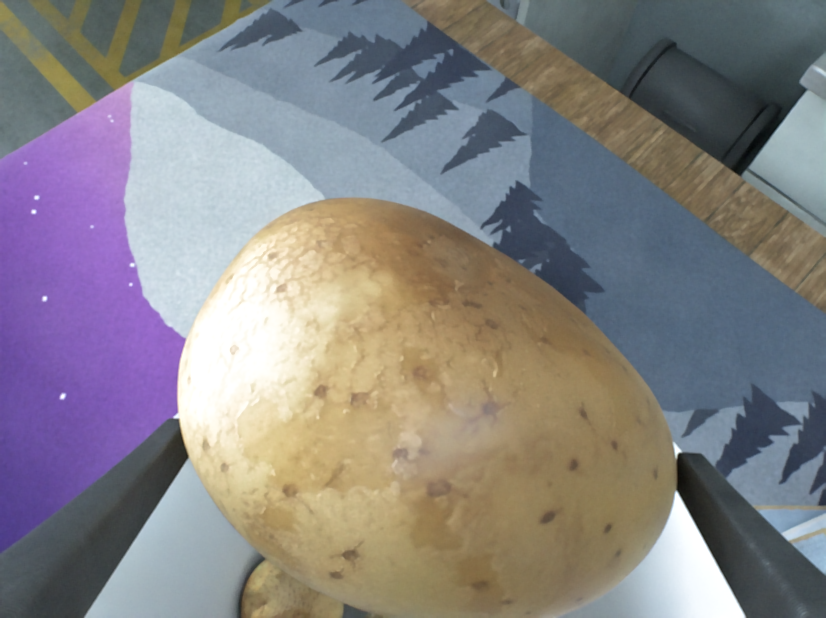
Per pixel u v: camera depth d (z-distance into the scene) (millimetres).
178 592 385
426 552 75
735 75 1441
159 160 823
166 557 359
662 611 361
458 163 835
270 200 801
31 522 623
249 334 82
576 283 760
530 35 950
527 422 77
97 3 1992
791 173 889
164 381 692
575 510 78
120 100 859
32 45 1904
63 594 69
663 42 1303
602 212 807
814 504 652
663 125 879
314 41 921
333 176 820
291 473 76
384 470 73
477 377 77
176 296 738
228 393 80
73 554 71
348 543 76
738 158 1243
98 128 835
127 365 699
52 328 715
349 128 856
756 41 1355
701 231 799
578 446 79
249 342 81
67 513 78
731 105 1244
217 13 1985
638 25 1549
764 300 757
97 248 763
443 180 822
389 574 77
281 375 78
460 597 79
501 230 791
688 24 1449
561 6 1245
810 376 716
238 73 886
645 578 379
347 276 83
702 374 713
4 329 713
